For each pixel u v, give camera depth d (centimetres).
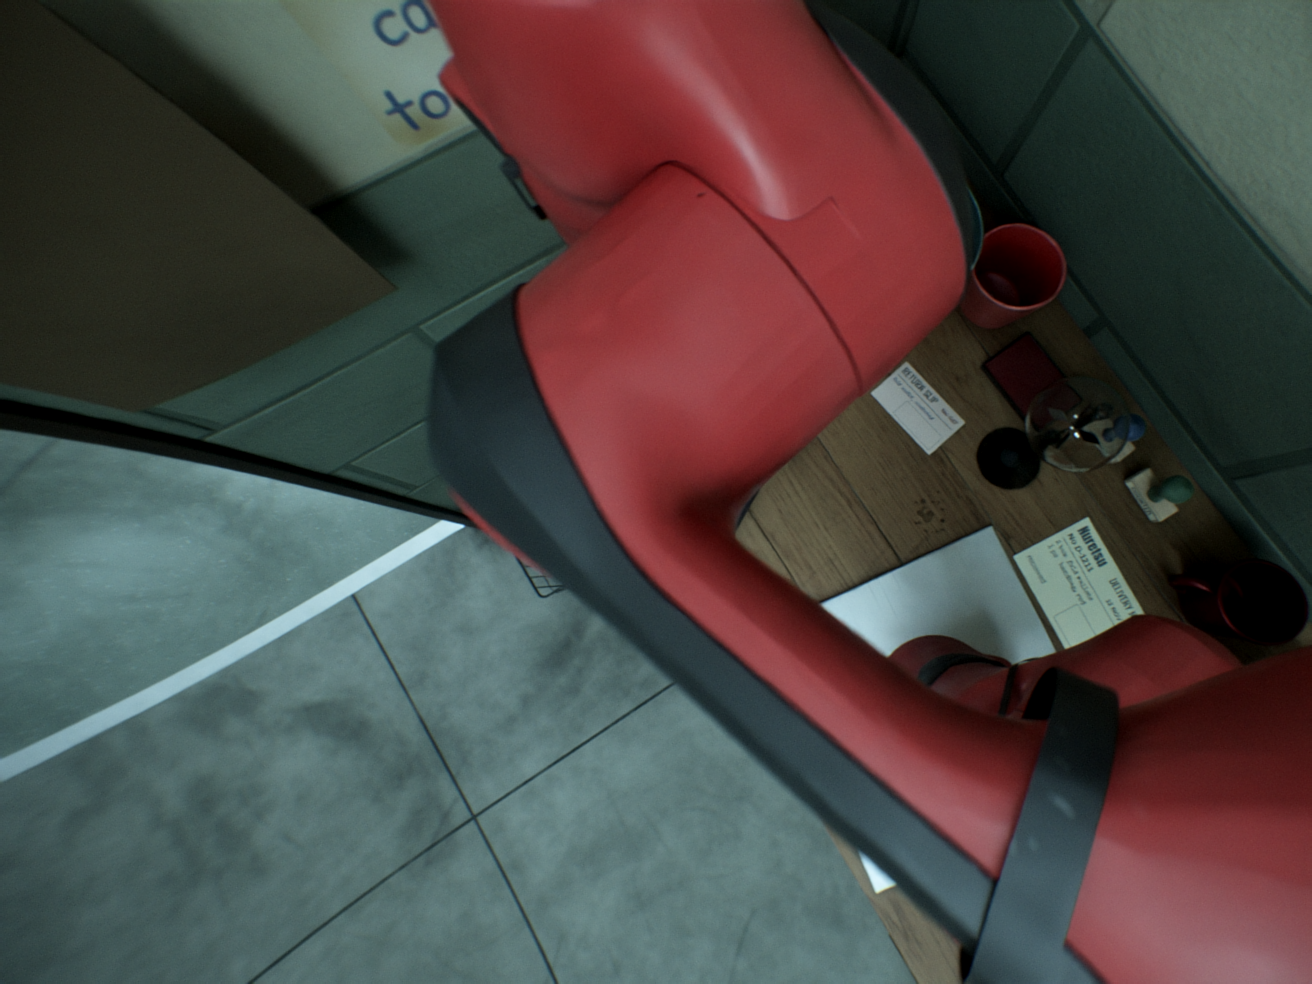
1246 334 68.4
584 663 161.7
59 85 41.3
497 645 161.7
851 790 14.2
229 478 166.1
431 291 76.9
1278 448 72.9
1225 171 61.3
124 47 46.0
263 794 154.9
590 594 17.5
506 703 159.6
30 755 156.0
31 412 65.0
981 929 13.0
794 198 17.7
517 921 152.1
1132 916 12.1
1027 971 12.6
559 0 14.7
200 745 156.3
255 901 151.9
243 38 47.2
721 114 16.7
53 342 53.5
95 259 49.1
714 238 18.1
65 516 163.7
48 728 156.8
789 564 82.0
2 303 50.1
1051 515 84.2
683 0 15.3
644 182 20.4
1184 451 85.2
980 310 82.8
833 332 19.2
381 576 163.4
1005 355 86.4
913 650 77.1
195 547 163.2
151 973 150.5
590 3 14.8
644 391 17.9
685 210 18.5
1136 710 14.5
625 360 17.8
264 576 162.5
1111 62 65.3
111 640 159.6
